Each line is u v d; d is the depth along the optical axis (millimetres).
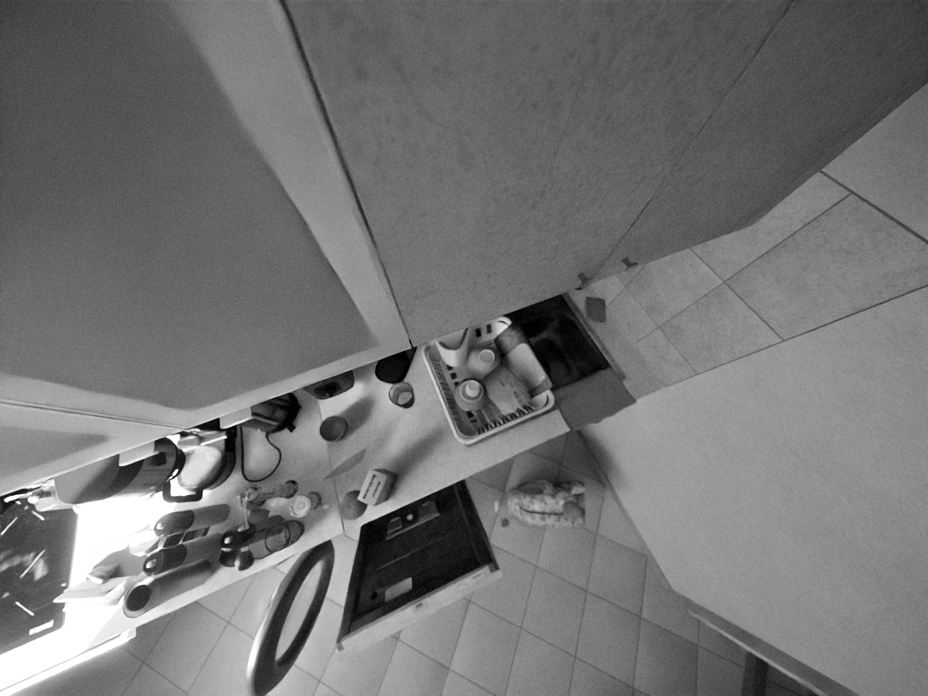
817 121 365
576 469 1710
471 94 186
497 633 1392
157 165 157
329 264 263
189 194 174
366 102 168
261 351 336
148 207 172
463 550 1006
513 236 330
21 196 147
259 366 362
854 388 560
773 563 854
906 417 511
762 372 700
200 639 1383
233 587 1469
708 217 491
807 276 561
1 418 272
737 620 1076
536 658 1354
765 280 626
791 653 907
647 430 1170
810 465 675
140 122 141
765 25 223
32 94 122
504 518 1601
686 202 416
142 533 760
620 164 295
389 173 210
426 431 930
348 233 242
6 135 128
